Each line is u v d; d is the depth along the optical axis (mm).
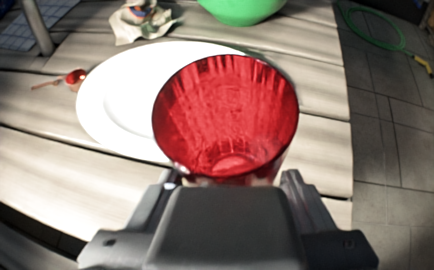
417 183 1145
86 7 648
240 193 72
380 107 1401
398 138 1290
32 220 1045
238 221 60
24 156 404
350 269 69
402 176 1170
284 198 70
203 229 57
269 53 531
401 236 1007
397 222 1046
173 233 56
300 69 509
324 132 433
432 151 1244
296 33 571
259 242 52
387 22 1917
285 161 405
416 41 1813
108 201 369
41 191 372
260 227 57
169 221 60
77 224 348
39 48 530
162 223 60
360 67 1572
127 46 545
